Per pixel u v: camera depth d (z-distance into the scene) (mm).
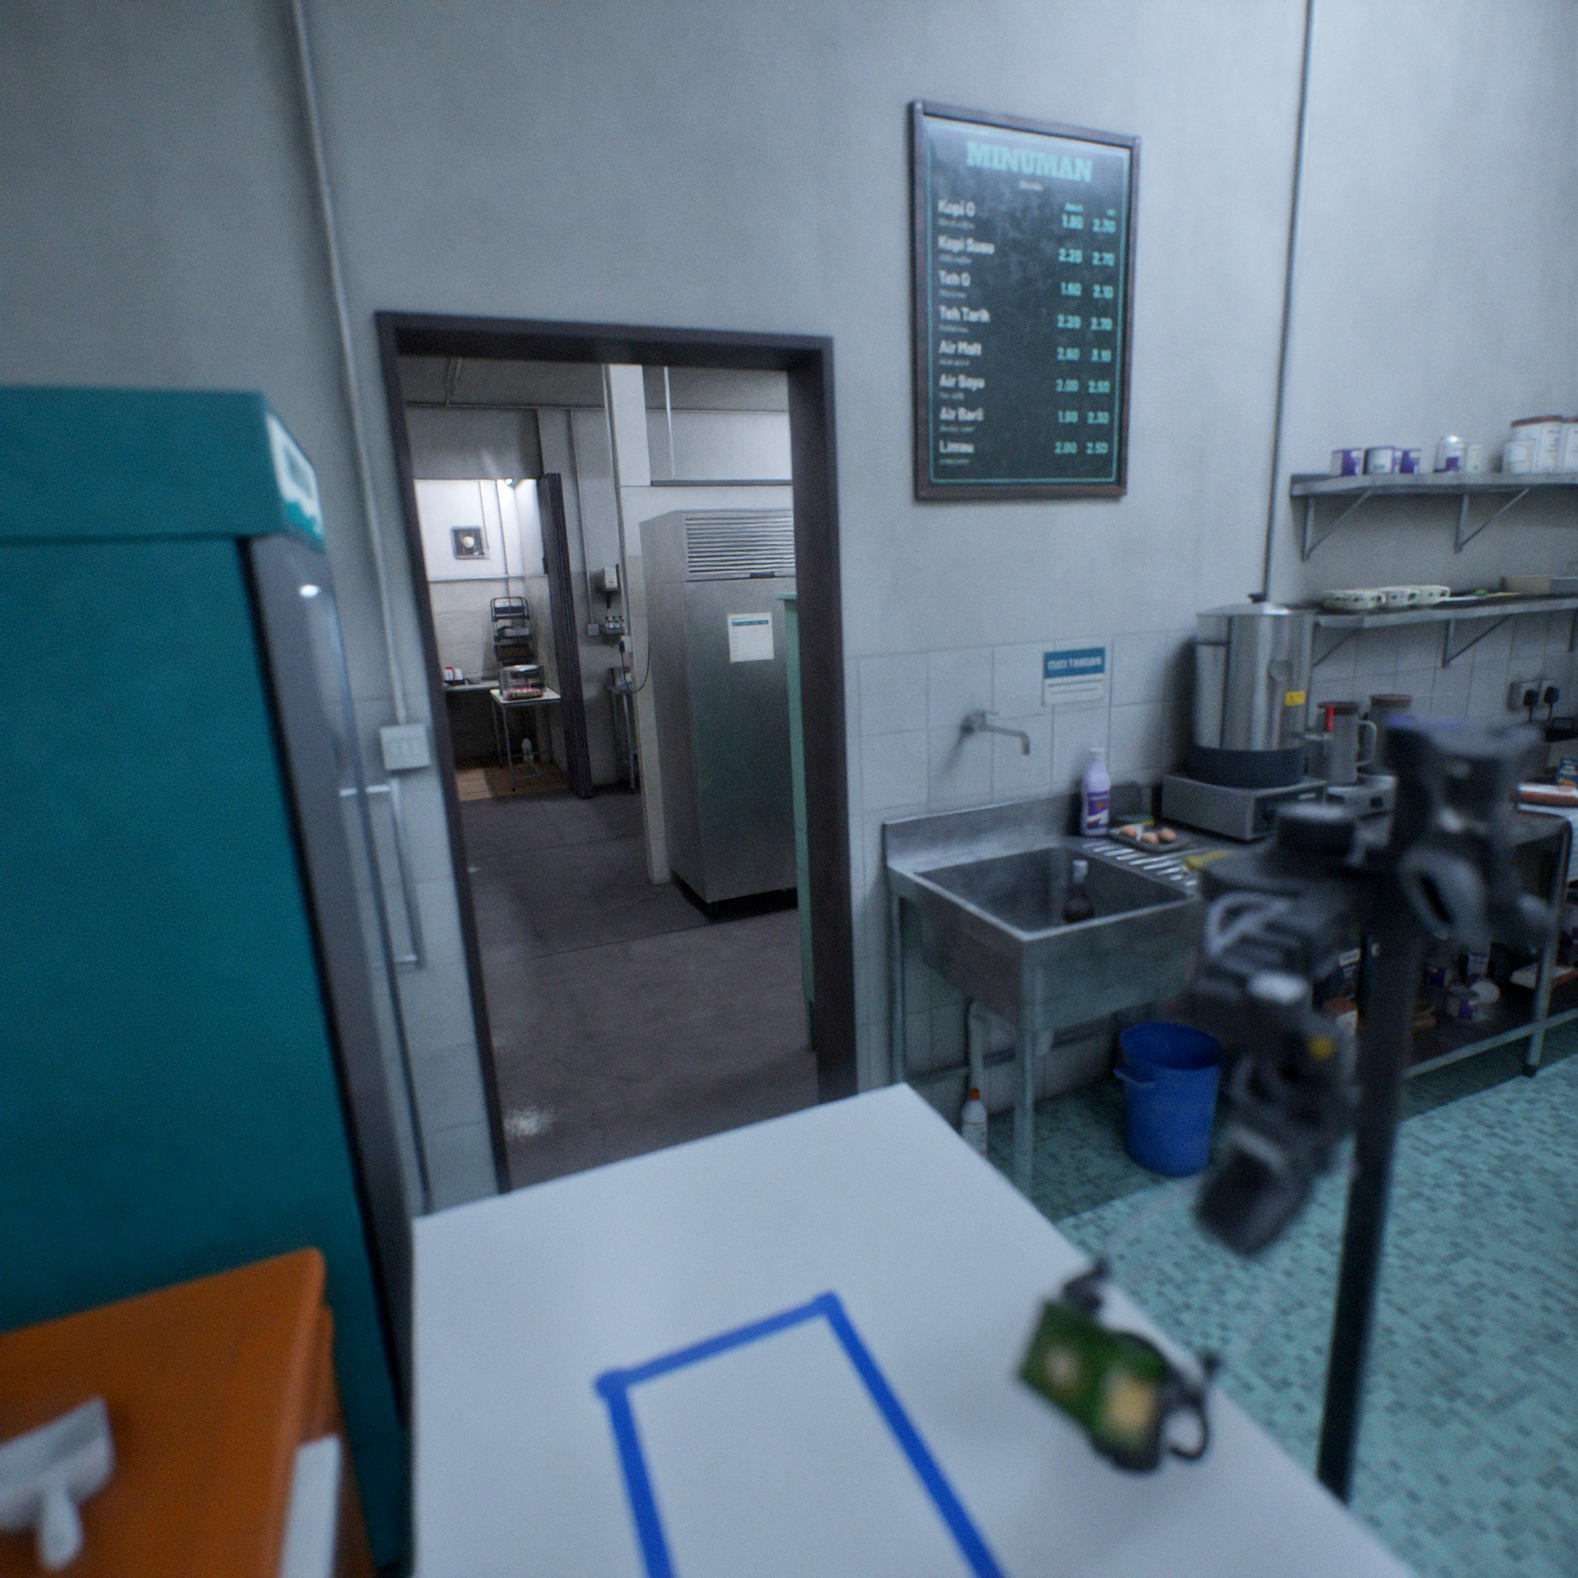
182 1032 1203
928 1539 823
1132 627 2535
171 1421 899
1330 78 2417
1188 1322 1924
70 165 1498
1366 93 2472
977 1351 1019
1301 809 1057
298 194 1622
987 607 2342
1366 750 2765
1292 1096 734
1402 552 2887
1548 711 3343
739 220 1917
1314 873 1014
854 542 2164
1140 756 2634
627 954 4024
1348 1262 1115
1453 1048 2562
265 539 1127
